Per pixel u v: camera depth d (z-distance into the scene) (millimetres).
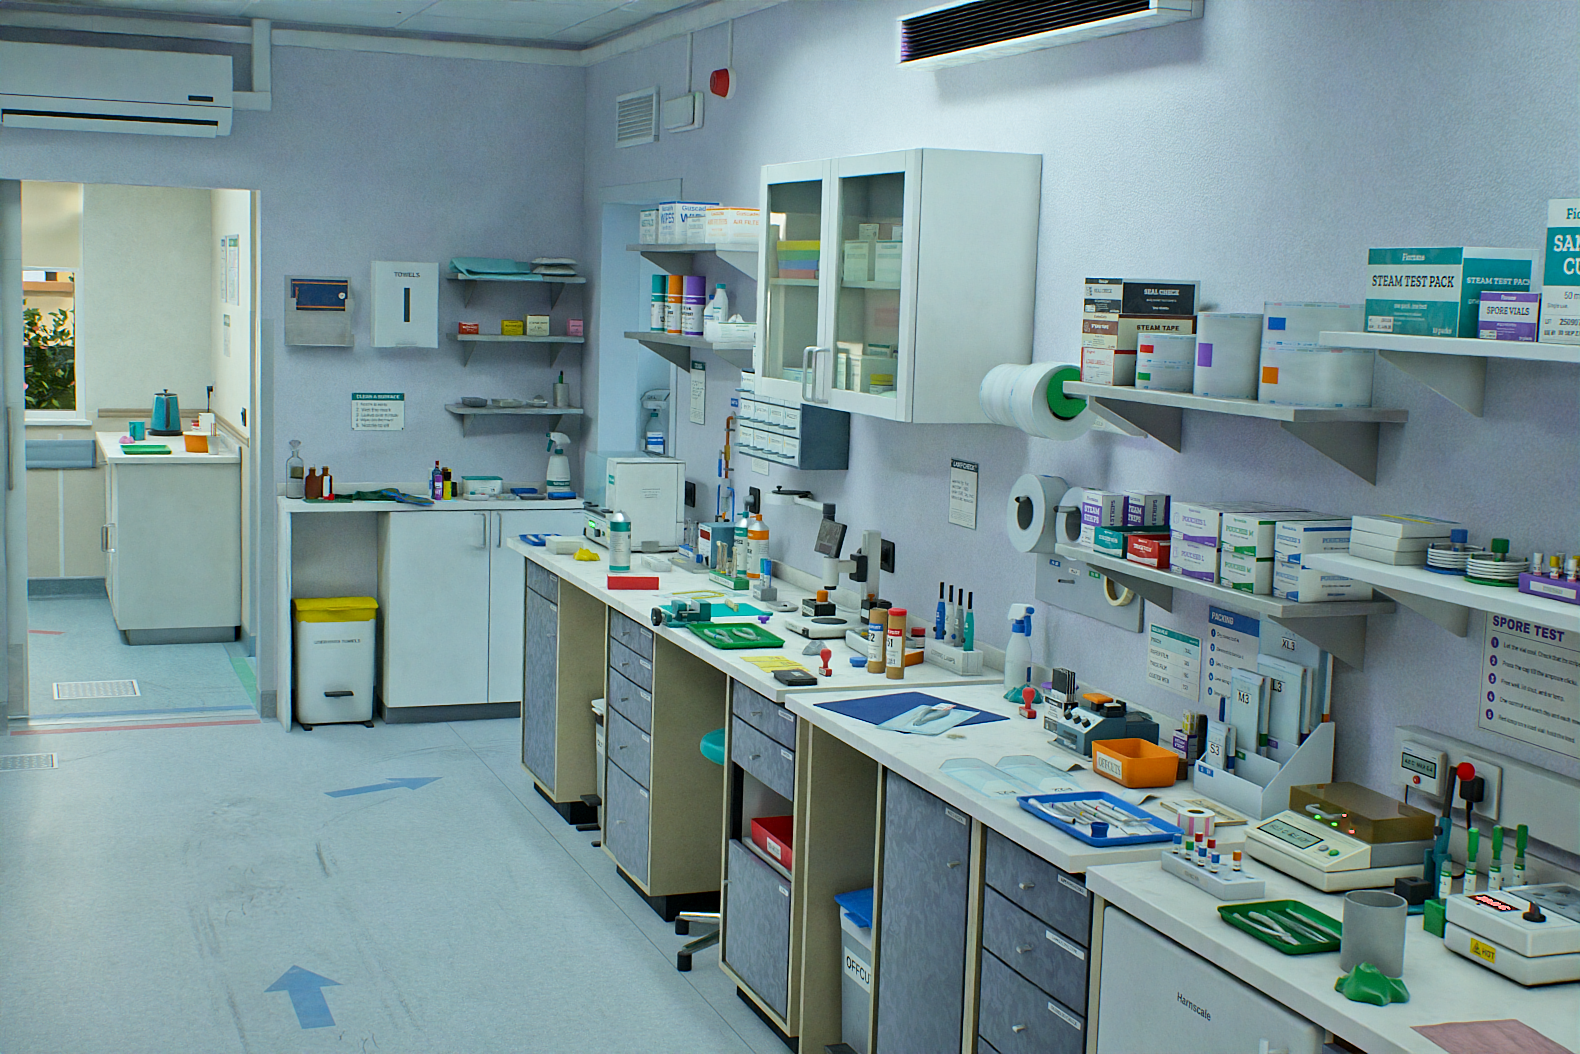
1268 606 3406
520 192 8207
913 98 5269
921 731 4130
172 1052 4651
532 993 5099
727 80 6544
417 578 7959
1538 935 2694
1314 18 3651
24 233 10575
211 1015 4886
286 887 5905
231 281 9865
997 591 4859
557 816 6763
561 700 6597
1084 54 4430
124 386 10801
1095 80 4387
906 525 5349
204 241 10854
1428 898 3044
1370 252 3214
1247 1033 2825
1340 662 3606
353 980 5153
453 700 8073
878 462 5516
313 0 7129
